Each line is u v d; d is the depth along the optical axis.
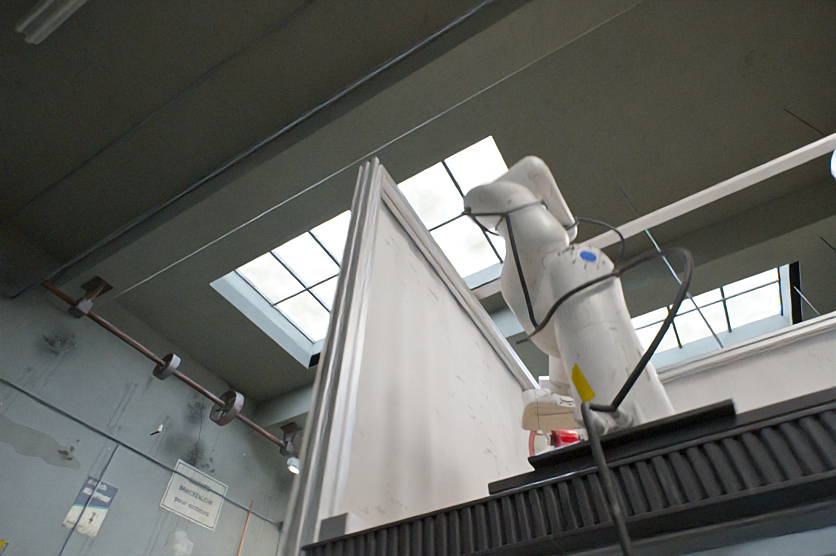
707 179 3.564
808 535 0.307
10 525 3.031
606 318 0.546
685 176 3.544
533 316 0.682
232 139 3.298
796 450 0.308
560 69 3.026
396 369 0.920
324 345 0.736
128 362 4.177
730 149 3.407
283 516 5.077
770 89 3.131
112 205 3.632
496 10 2.639
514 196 0.758
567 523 0.350
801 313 4.537
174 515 4.017
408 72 2.699
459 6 2.784
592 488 0.357
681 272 3.668
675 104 3.187
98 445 3.691
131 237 3.529
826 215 3.370
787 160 1.200
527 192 0.772
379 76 2.984
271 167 3.026
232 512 4.533
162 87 3.060
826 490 0.300
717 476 0.323
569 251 0.632
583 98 3.150
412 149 3.368
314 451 0.586
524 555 0.367
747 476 0.312
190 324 4.503
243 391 5.209
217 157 3.385
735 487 0.311
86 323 3.976
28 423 3.333
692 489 0.323
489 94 3.123
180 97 3.103
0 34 2.842
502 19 2.492
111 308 4.230
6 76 3.001
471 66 2.642
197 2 2.748
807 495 0.305
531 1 2.441
